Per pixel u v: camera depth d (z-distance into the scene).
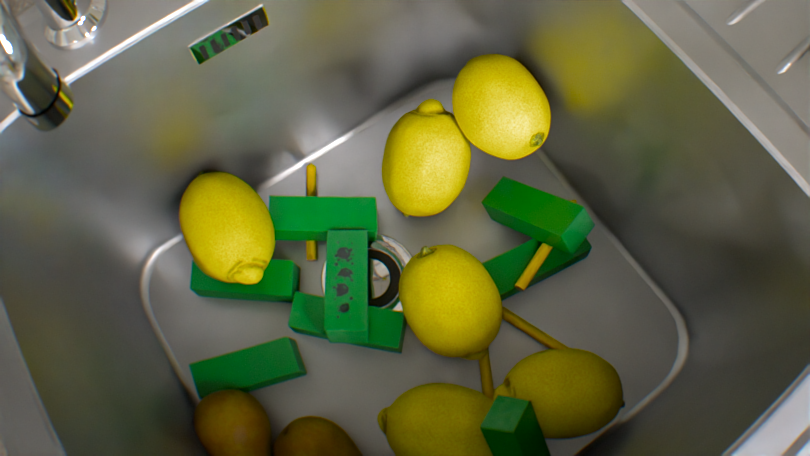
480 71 0.512
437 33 0.575
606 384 0.425
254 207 0.474
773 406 0.264
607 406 0.419
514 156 0.512
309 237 0.527
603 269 0.536
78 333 0.345
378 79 0.572
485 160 0.590
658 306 0.518
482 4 0.541
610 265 0.538
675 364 0.489
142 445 0.320
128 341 0.417
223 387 0.444
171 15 0.378
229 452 0.390
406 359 0.490
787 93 0.367
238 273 0.454
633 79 0.425
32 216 0.366
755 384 0.315
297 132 0.549
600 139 0.498
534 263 0.503
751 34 0.390
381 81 0.577
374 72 0.561
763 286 0.392
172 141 0.452
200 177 0.482
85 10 0.360
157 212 0.496
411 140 0.512
